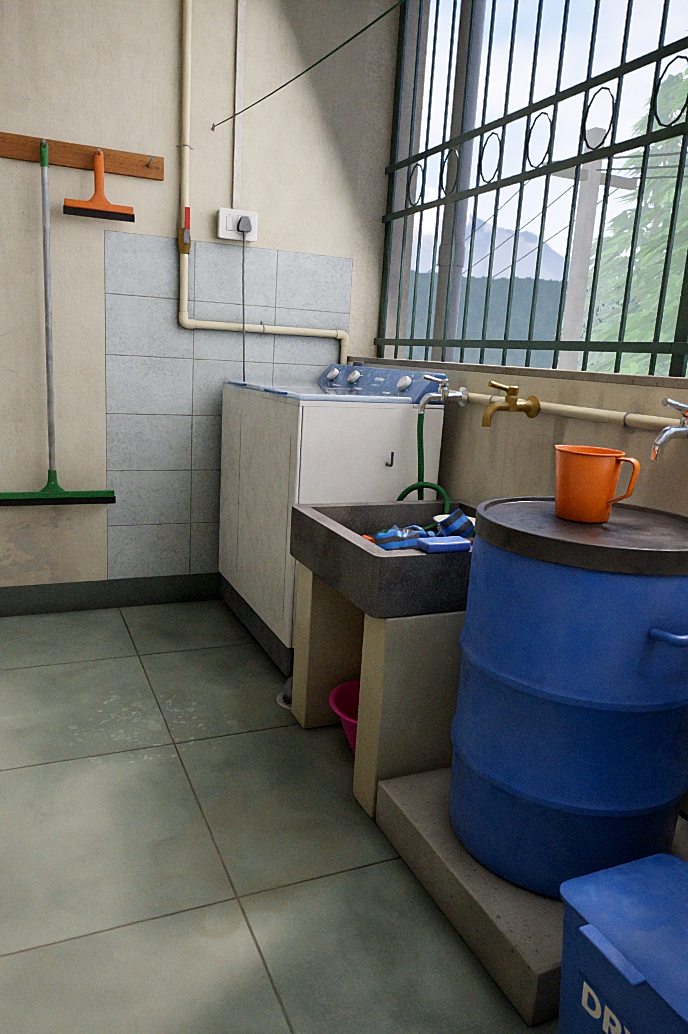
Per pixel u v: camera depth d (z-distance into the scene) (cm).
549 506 139.0
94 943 120.6
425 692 155.1
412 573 147.3
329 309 279.7
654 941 87.4
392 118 273.6
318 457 201.7
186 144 244.4
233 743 184.0
